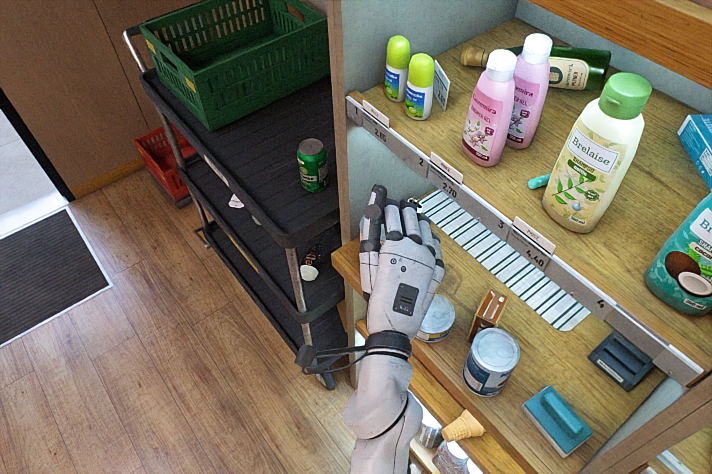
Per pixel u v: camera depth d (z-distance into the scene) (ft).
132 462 5.466
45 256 7.184
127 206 7.779
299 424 5.698
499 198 2.147
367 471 1.930
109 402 5.878
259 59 4.189
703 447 2.246
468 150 2.322
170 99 4.646
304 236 3.659
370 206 2.320
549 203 2.079
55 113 6.854
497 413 2.818
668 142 2.411
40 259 7.153
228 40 4.958
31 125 6.753
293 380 6.019
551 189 2.036
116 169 7.995
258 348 6.281
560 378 2.940
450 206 3.768
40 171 8.278
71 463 5.466
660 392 2.517
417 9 2.559
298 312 4.467
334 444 5.560
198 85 3.954
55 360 6.211
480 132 2.184
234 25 4.904
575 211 1.980
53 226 7.528
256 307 6.645
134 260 7.140
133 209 7.739
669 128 2.474
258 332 6.418
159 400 5.887
